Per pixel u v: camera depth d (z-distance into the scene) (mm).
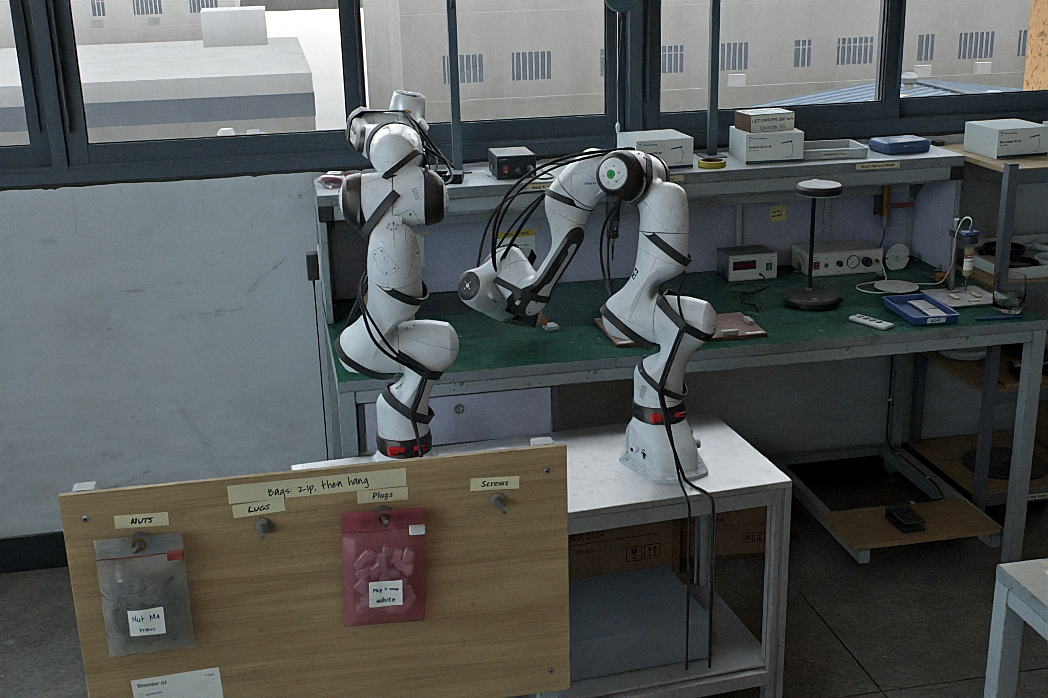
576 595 3101
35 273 3574
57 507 3794
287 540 1460
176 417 3780
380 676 1538
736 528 3753
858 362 4171
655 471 2852
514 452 1482
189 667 1485
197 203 3601
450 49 3526
